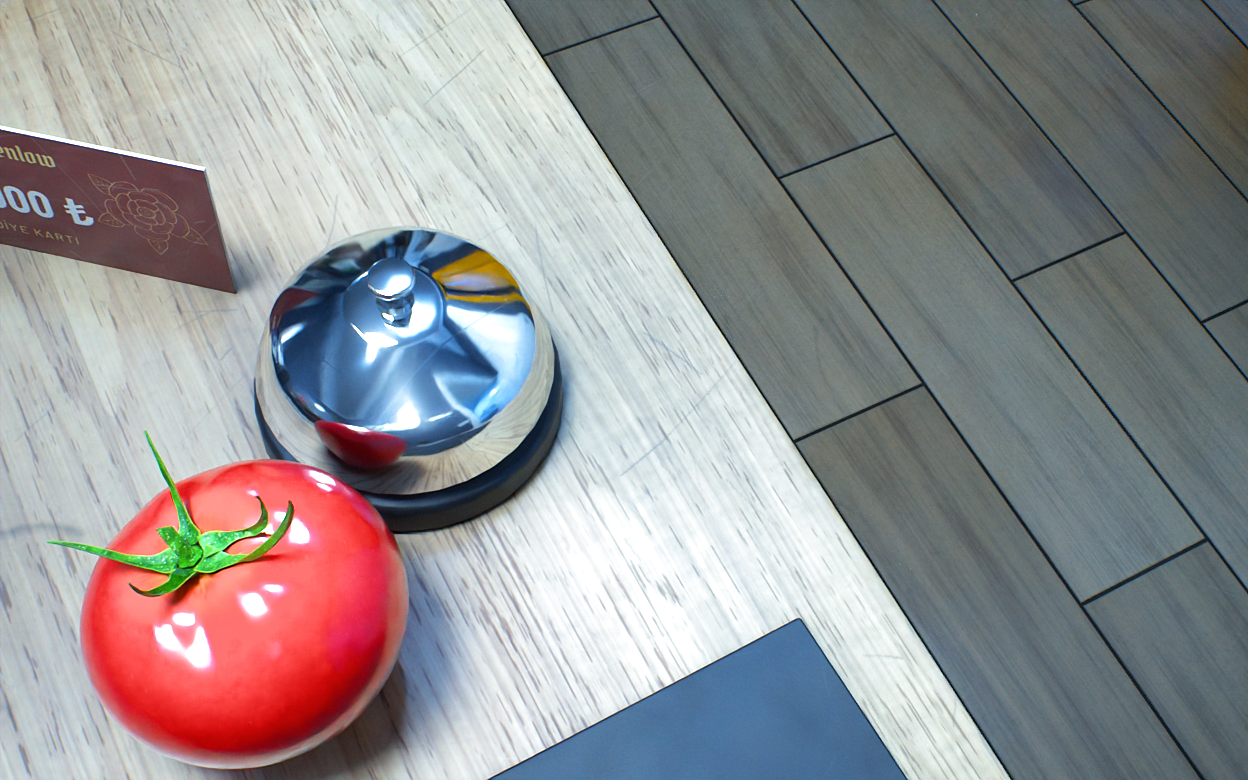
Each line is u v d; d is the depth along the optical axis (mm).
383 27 484
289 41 480
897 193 1724
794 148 1750
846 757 366
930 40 1848
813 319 1630
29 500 394
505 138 463
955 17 1871
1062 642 1453
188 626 316
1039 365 1614
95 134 457
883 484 1532
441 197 451
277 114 464
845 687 375
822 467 1539
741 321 1625
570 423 413
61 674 370
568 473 406
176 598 319
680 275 441
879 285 1657
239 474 337
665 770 363
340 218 445
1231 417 1592
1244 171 1766
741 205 1704
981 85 1814
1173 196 1742
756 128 1763
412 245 387
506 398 376
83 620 330
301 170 453
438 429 368
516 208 450
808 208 1707
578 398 418
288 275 434
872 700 377
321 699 319
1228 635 1464
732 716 370
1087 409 1589
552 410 401
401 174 454
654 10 1852
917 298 1651
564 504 401
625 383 421
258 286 432
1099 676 1437
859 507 1517
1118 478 1548
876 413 1574
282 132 461
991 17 1874
